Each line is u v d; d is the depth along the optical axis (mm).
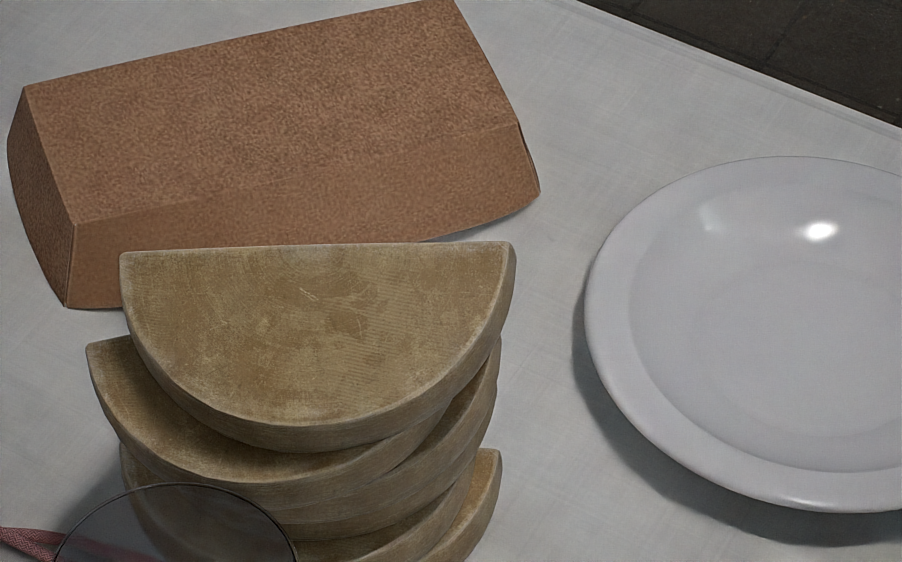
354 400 809
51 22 1160
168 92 1073
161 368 821
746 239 1061
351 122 1065
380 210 1054
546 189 1098
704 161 1115
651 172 1108
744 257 1058
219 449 834
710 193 1062
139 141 1052
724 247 1057
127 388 847
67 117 1060
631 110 1135
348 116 1067
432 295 823
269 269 831
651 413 976
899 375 1018
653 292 1031
